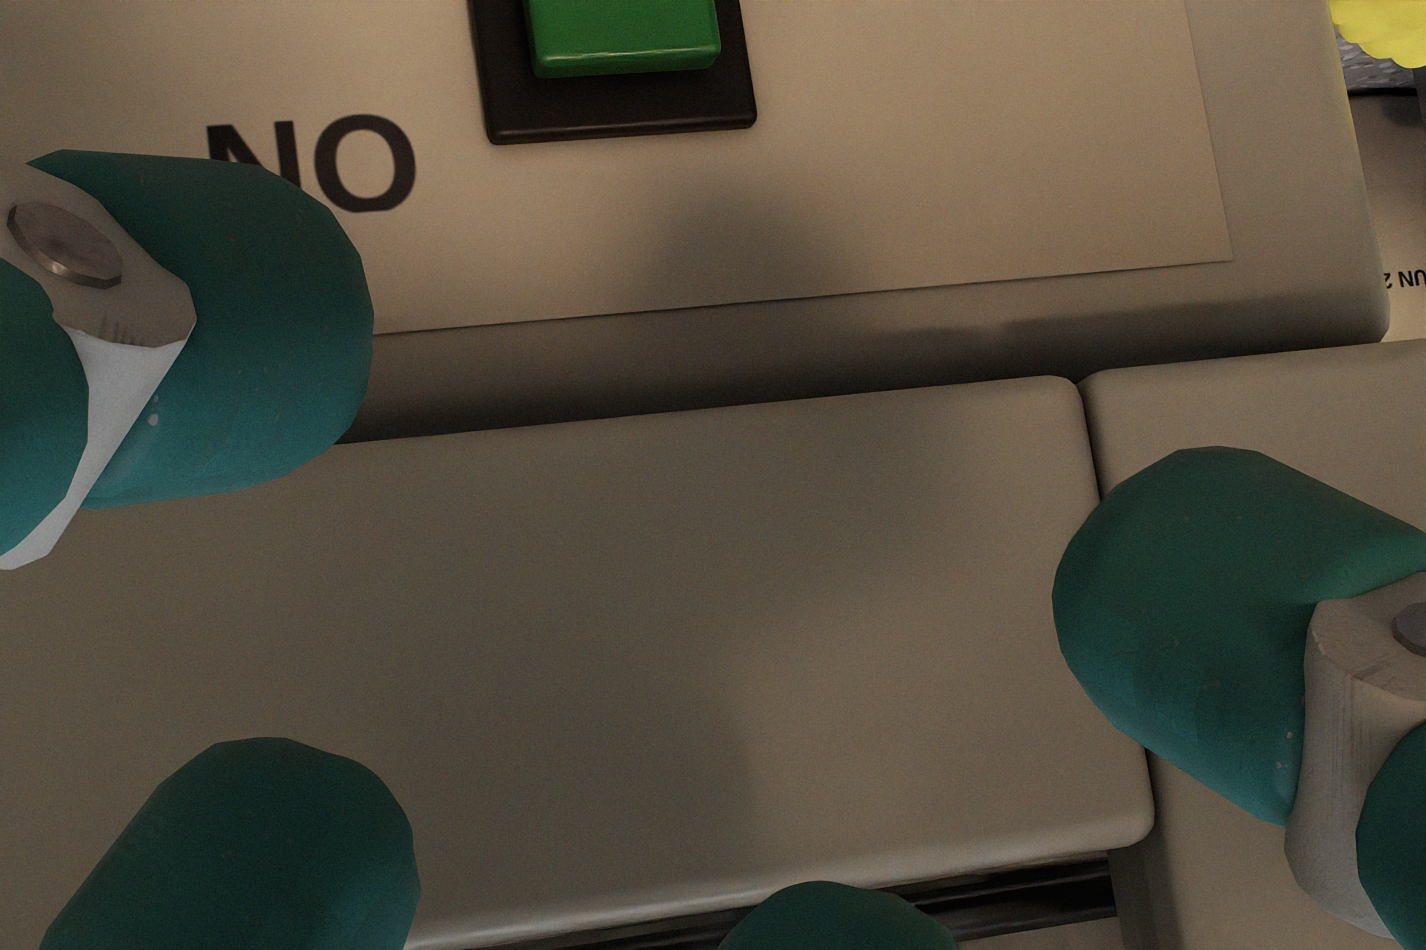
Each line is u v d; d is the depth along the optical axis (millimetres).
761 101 249
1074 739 222
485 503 214
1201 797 224
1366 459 235
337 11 240
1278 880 224
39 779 200
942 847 217
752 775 214
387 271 236
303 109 237
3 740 200
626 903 210
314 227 146
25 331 119
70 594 204
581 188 243
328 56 239
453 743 209
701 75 245
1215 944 221
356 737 207
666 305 242
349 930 161
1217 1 265
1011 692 221
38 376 119
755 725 215
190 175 141
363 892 162
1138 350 255
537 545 214
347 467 211
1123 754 223
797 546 220
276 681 206
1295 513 149
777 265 246
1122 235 256
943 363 249
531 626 212
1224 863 223
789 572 219
